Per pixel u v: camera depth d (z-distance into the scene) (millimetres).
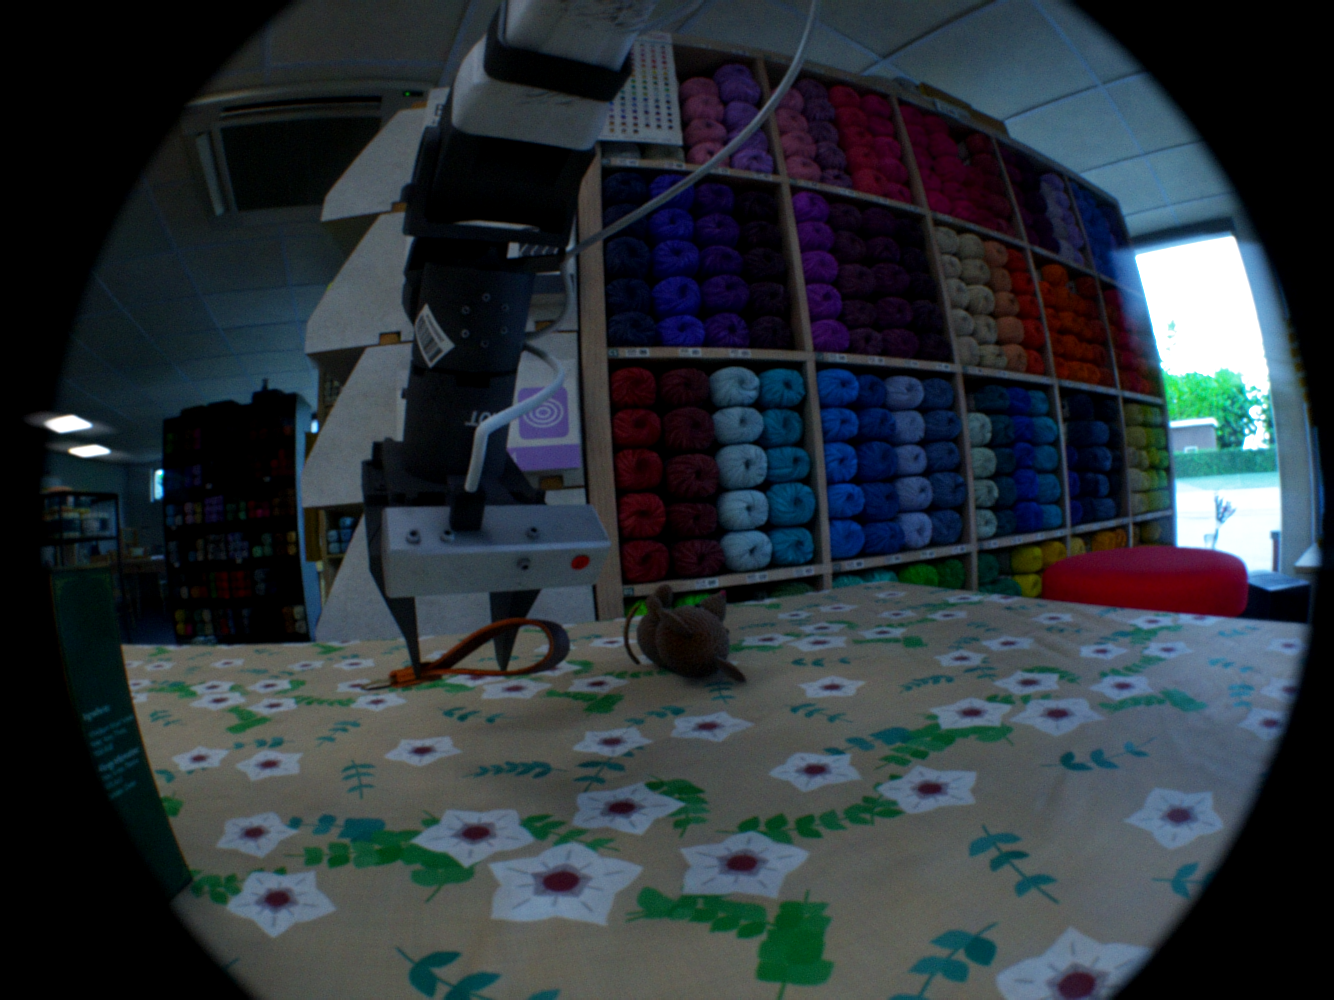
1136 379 1272
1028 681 342
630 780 280
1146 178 1669
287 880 155
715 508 955
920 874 167
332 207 726
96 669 110
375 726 352
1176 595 486
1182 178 1534
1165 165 1498
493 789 267
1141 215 2032
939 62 1336
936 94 1360
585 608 847
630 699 419
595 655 564
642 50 862
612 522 859
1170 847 122
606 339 879
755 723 351
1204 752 170
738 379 913
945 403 1046
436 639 664
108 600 124
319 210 1864
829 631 588
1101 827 156
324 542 2858
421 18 1028
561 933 153
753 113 946
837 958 131
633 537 892
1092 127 1452
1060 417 1152
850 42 1305
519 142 210
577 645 613
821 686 411
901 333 1010
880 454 990
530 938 149
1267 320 1609
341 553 2964
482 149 203
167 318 2314
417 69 1257
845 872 179
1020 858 157
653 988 126
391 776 273
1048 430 1133
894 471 1005
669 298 892
